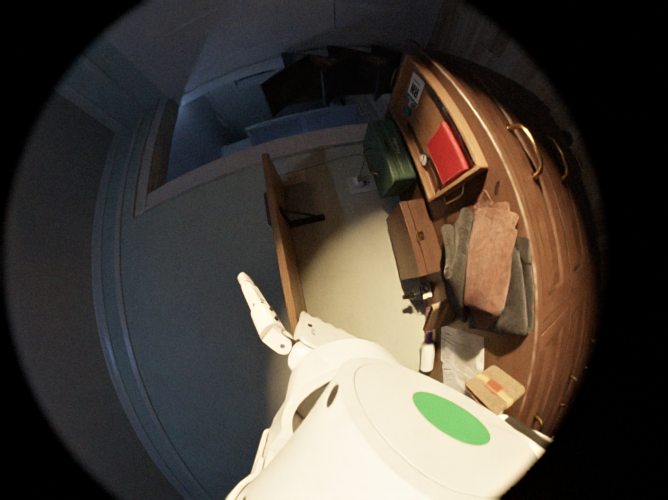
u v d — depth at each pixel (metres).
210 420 0.688
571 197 0.149
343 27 0.642
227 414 0.683
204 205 0.778
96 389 0.564
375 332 0.653
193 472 0.662
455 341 0.414
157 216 0.813
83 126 0.575
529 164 0.181
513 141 0.189
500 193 0.208
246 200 0.755
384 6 0.417
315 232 0.711
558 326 0.142
